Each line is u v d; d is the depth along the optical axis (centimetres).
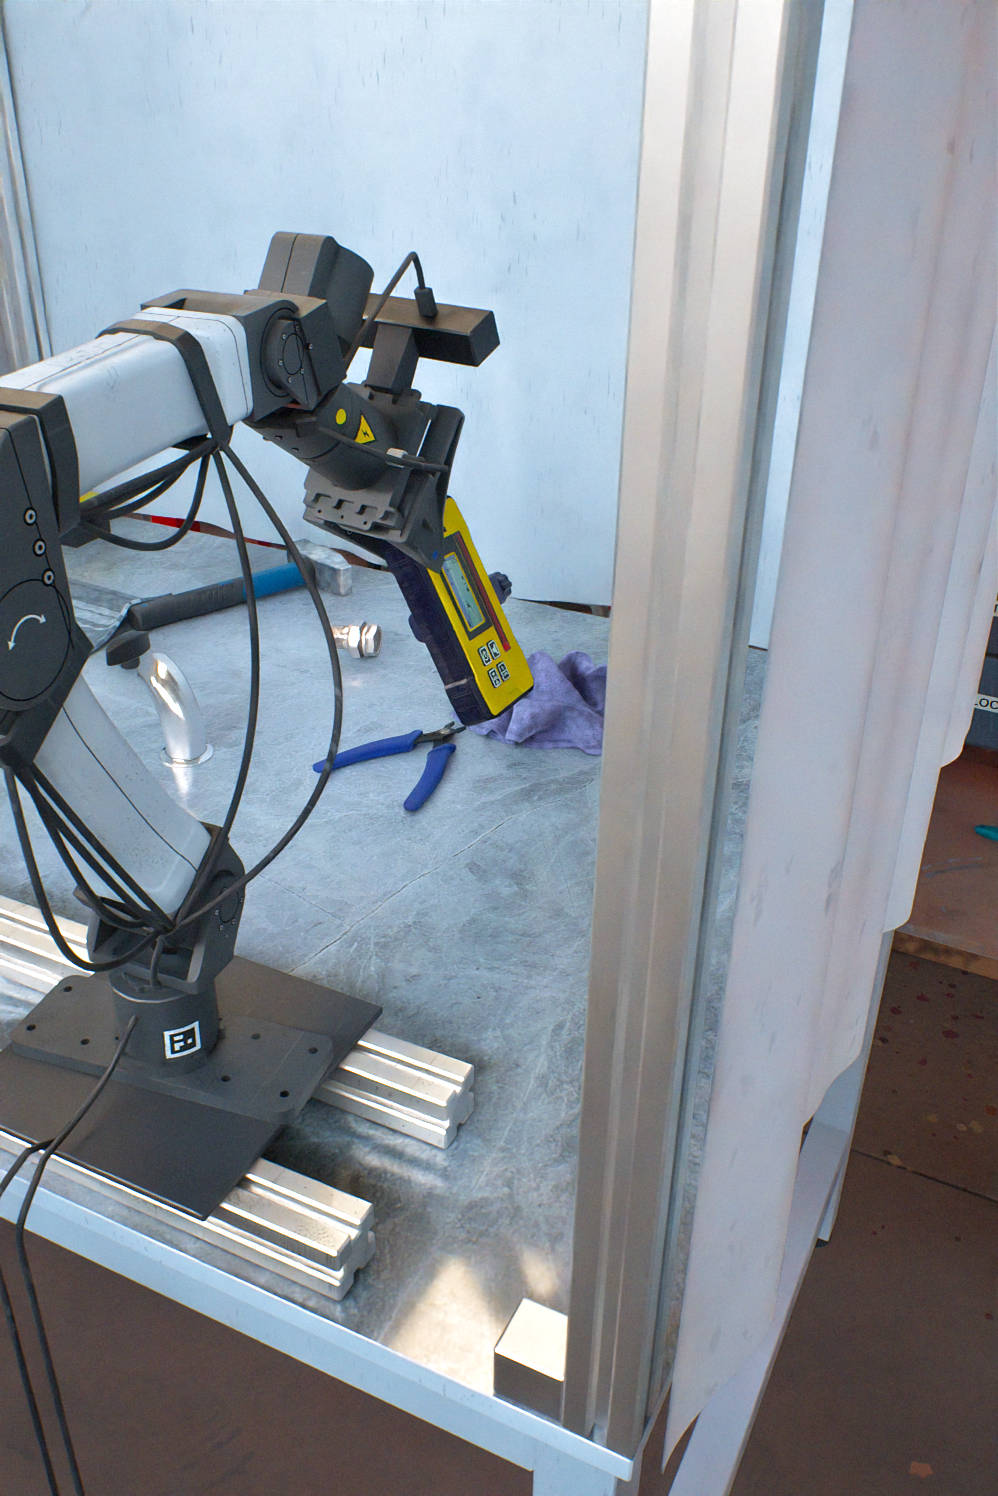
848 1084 163.5
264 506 69.2
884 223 39.9
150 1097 81.2
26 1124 79.1
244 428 168.8
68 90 159.2
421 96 141.1
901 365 44.6
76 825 64.2
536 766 125.8
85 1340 164.4
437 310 88.0
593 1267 61.1
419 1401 74.5
